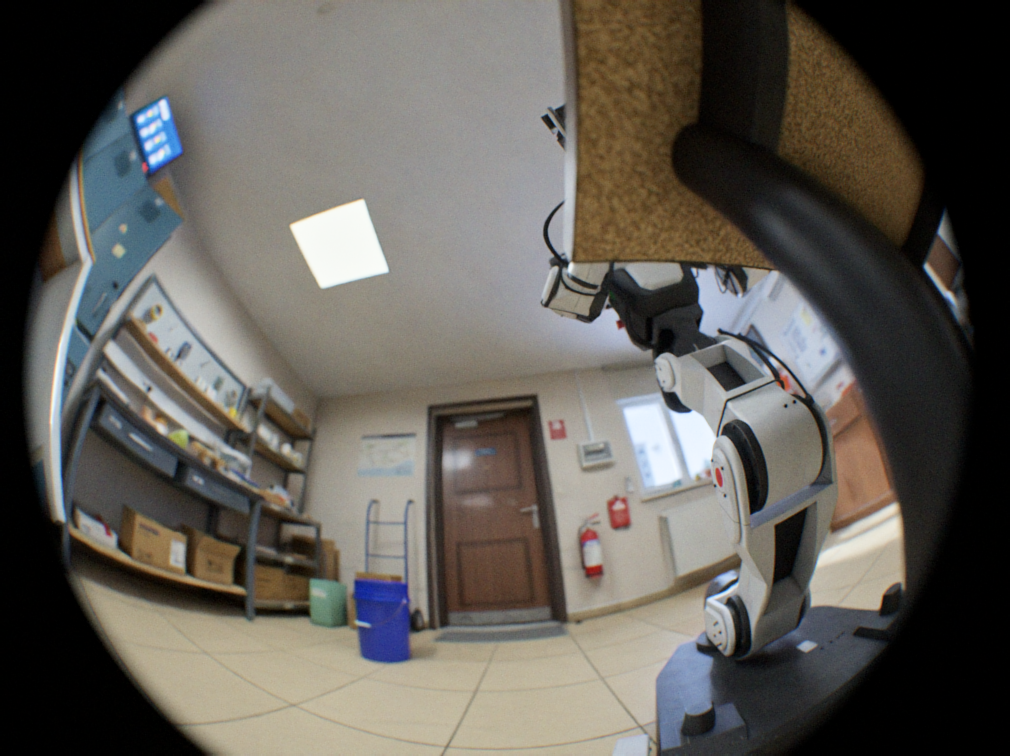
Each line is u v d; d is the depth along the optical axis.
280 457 2.139
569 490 2.448
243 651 0.508
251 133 0.946
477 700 0.596
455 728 0.401
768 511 0.286
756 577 0.264
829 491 0.214
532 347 2.834
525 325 2.597
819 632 0.157
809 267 0.071
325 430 2.975
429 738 0.335
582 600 1.884
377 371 2.935
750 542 0.255
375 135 1.230
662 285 0.636
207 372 1.532
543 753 0.268
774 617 0.222
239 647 0.523
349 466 2.717
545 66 0.977
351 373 2.923
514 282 2.221
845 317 0.057
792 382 1.843
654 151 0.147
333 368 2.831
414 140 1.302
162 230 0.682
